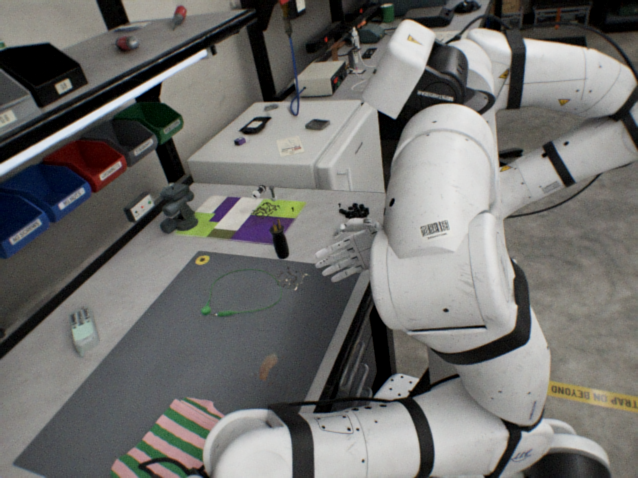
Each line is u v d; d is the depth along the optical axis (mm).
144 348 977
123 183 1504
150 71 847
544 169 780
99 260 1240
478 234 369
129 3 1459
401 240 389
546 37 4741
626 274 1987
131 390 892
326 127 1669
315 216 1284
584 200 2450
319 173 1463
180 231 1329
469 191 393
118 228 1502
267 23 1882
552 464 974
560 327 1820
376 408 514
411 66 483
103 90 759
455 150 424
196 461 743
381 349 1494
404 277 386
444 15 2679
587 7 4700
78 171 1054
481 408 525
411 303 388
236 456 419
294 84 2175
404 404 520
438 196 385
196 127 1812
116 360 962
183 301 1079
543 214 2410
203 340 968
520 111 3442
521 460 538
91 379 931
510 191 811
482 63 623
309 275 1078
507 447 507
